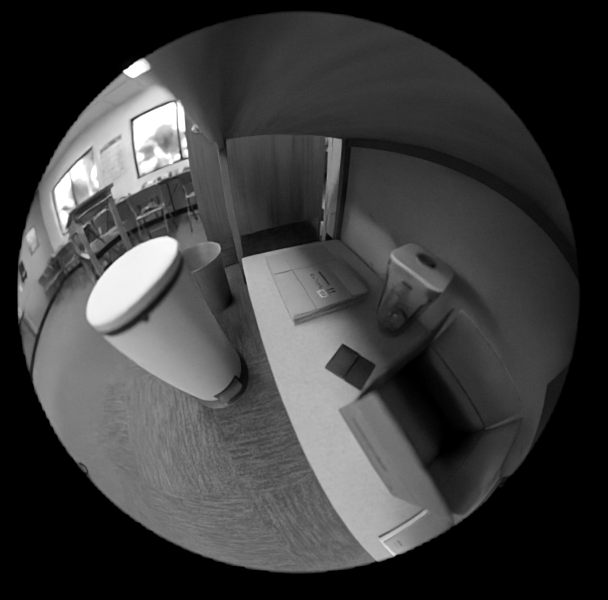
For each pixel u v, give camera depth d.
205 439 0.456
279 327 0.641
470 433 0.206
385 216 0.754
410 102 0.089
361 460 0.304
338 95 0.131
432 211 0.497
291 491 0.329
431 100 0.060
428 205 0.503
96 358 0.564
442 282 0.351
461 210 0.373
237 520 0.183
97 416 0.294
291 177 1.000
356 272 0.875
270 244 1.288
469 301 0.435
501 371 0.169
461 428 0.250
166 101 0.852
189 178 1.417
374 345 0.579
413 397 0.419
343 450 0.334
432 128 0.146
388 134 0.334
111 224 1.728
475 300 0.407
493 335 0.330
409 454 0.130
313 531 0.162
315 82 0.096
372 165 0.684
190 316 0.351
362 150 0.689
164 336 0.282
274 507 0.265
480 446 0.118
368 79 0.068
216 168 0.743
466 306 0.451
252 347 0.786
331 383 0.489
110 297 0.196
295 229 1.306
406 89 0.062
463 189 0.329
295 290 0.702
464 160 0.233
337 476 0.274
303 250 0.921
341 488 0.242
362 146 0.596
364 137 0.505
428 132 0.177
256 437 0.495
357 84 0.086
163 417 0.478
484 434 0.143
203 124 0.218
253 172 0.867
